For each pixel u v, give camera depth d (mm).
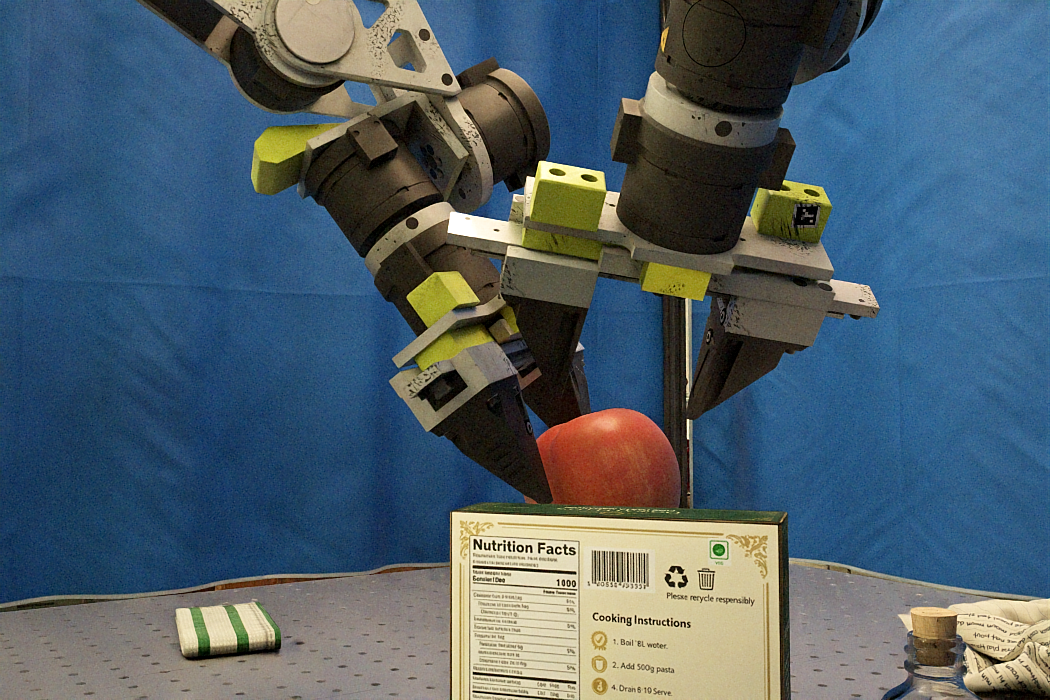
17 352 880
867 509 1030
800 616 829
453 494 1092
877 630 778
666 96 421
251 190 1001
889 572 1000
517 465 496
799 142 1127
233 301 989
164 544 927
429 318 498
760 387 1145
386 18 542
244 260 996
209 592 936
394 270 535
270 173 554
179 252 950
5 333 873
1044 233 895
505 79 592
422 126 579
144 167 941
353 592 934
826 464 1089
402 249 533
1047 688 593
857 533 1045
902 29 1007
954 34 962
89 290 922
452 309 494
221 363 978
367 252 576
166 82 956
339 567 1018
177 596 917
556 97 1200
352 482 1027
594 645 392
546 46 1192
